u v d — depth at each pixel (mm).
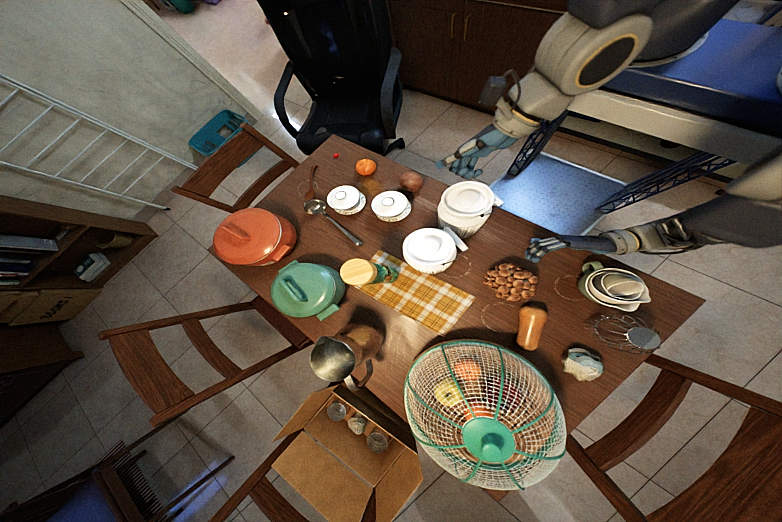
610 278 444
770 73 295
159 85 1447
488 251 587
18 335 1635
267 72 2140
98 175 1558
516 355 450
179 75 1476
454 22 1084
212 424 1397
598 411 1029
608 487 427
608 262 524
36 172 1325
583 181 1120
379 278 447
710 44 321
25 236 1519
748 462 347
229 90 1706
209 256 1733
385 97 904
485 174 1427
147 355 631
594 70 210
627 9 171
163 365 631
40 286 1597
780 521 297
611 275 451
